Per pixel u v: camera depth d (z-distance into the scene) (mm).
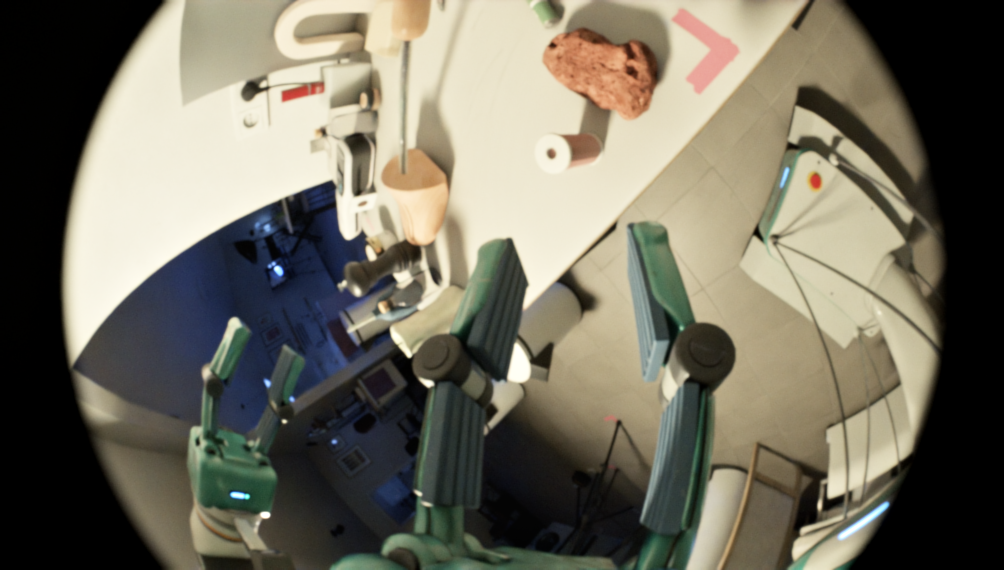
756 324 700
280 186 529
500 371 79
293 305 4796
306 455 3451
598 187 194
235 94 248
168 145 174
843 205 252
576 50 120
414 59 243
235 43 136
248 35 144
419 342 334
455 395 62
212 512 58
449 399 60
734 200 620
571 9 127
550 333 1067
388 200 426
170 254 312
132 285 203
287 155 480
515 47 172
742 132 506
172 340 1144
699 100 115
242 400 2286
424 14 121
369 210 500
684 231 785
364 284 353
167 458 432
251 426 2115
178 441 559
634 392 1239
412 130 305
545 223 244
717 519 721
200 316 2029
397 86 284
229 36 117
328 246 4566
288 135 441
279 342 4300
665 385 57
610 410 1417
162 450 412
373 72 301
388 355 2749
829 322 387
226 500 74
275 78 303
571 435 1814
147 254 234
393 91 293
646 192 820
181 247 340
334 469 3656
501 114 216
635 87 114
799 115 293
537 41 159
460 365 66
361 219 498
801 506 550
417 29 130
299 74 341
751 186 561
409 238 375
